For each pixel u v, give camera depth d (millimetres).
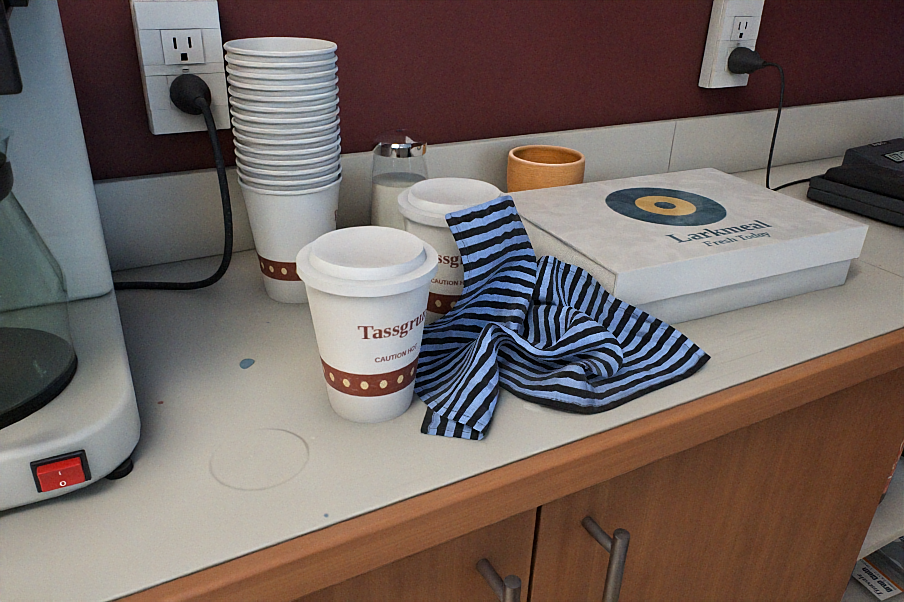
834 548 821
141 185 688
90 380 459
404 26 766
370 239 485
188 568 381
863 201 918
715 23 957
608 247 631
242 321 626
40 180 507
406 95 799
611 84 931
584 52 890
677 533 633
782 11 1025
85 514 414
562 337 540
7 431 410
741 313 670
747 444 628
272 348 587
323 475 450
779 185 1043
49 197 514
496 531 508
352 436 486
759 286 676
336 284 436
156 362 562
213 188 722
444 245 561
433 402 519
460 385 513
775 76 1073
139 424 469
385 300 446
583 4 862
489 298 600
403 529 424
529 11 830
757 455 645
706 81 988
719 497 643
